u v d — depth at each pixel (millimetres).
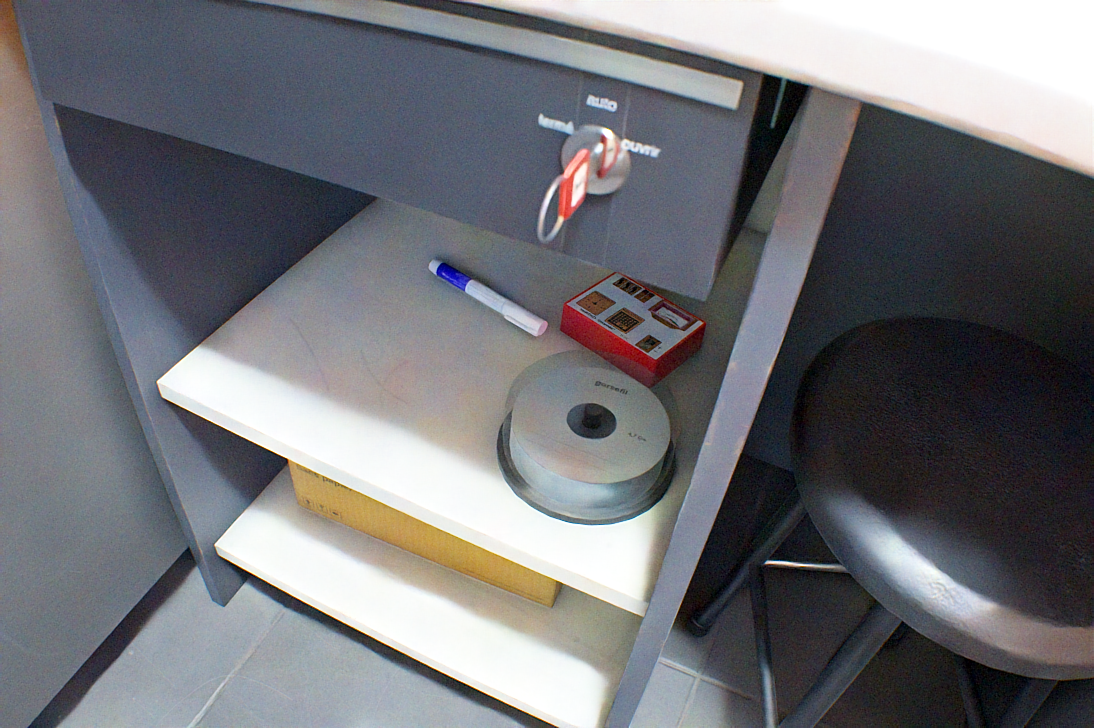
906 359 559
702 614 859
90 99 413
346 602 772
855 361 553
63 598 663
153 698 773
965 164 740
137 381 624
